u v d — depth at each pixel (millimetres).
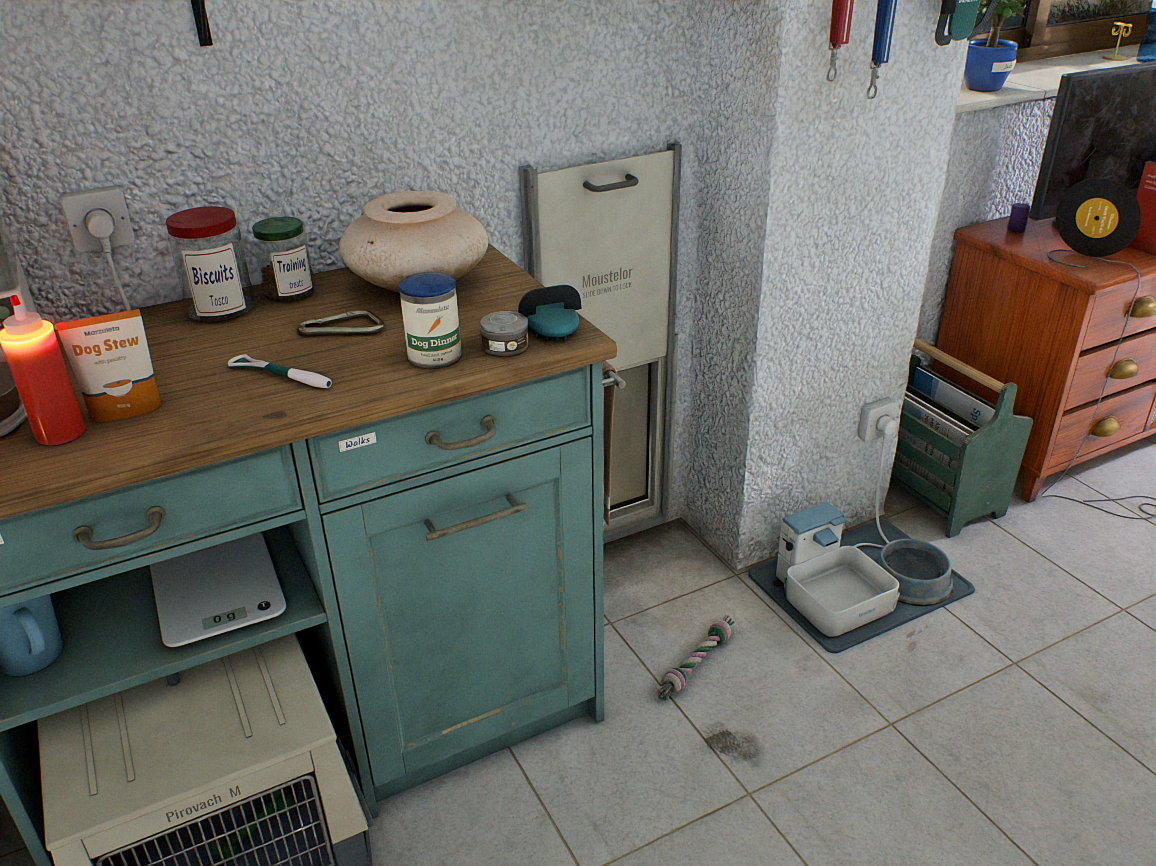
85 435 1240
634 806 1712
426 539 1422
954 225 2409
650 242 1966
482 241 1557
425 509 1443
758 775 1764
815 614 2056
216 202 1566
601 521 1626
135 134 1467
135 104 1448
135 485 1217
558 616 1693
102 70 1409
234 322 1521
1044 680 1946
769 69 1701
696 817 1691
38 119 1399
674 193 1932
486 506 1503
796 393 2073
